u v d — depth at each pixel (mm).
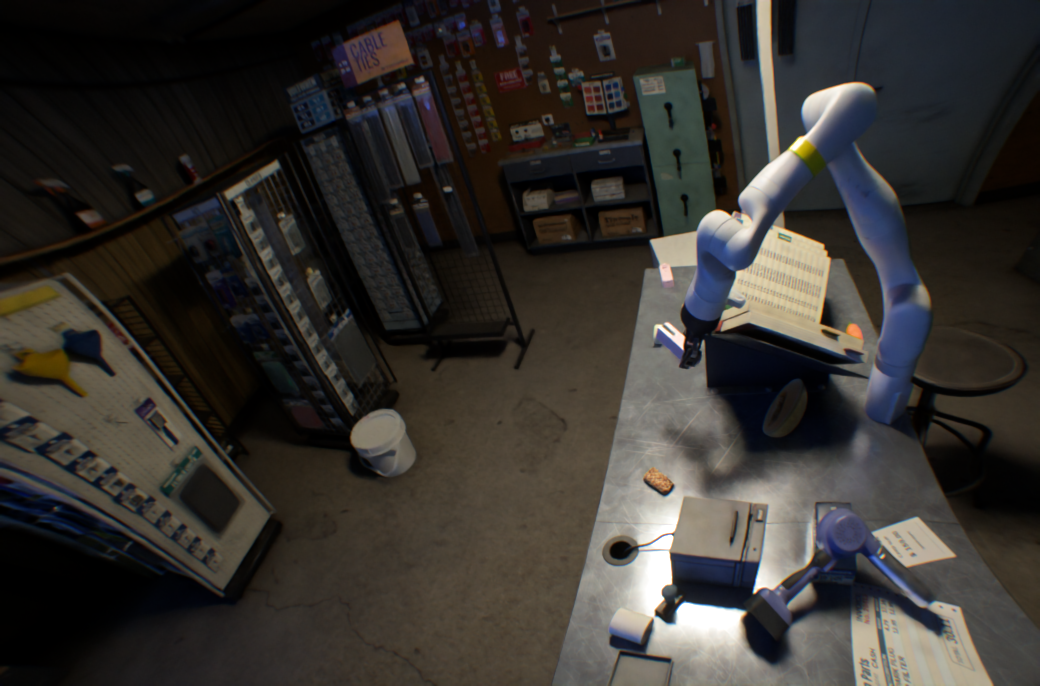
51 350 1525
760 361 1134
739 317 983
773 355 1094
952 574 699
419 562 2192
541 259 4293
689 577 829
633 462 1115
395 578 2142
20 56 2365
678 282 1644
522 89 3774
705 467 1045
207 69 3140
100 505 1651
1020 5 2753
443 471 2636
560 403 2826
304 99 2630
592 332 3274
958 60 2904
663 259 2033
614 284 3671
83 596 2417
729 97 3352
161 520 1845
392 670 1752
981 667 617
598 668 754
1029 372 2028
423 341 3666
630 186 4009
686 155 3317
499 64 3667
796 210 3886
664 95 3073
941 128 3128
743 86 3361
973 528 1573
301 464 2965
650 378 1318
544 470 2470
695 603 804
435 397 3163
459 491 2496
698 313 875
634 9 3119
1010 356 1291
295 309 2404
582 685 735
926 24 2831
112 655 2118
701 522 819
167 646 2063
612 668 736
